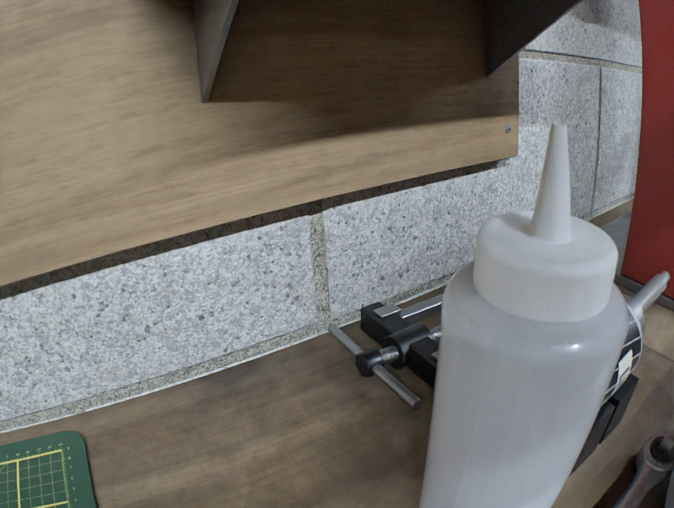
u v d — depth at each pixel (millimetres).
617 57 514
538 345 93
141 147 246
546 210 102
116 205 249
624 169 608
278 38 265
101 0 202
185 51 240
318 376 328
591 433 196
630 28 521
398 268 407
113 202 248
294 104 286
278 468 247
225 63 254
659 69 293
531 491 111
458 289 117
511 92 385
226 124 268
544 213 102
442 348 121
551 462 105
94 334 285
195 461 252
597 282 91
